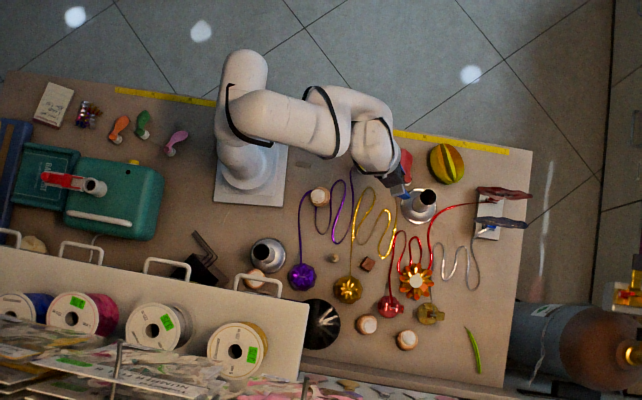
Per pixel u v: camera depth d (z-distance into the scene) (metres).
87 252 1.451
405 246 1.432
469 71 2.434
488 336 1.395
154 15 2.510
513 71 2.432
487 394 1.241
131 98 1.510
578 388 1.479
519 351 1.766
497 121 2.399
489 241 1.430
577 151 2.371
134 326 0.784
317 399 0.550
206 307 0.884
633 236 1.954
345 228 1.444
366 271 1.427
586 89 2.411
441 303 1.410
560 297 2.282
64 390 0.466
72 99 1.514
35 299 0.821
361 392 1.087
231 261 1.439
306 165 1.471
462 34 2.461
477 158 1.463
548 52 2.440
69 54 2.493
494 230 1.410
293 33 2.479
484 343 1.393
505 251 1.426
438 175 1.410
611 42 2.441
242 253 1.441
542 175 2.359
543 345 1.525
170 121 1.497
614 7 2.466
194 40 2.486
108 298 0.871
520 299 2.286
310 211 1.453
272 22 2.489
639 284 1.182
